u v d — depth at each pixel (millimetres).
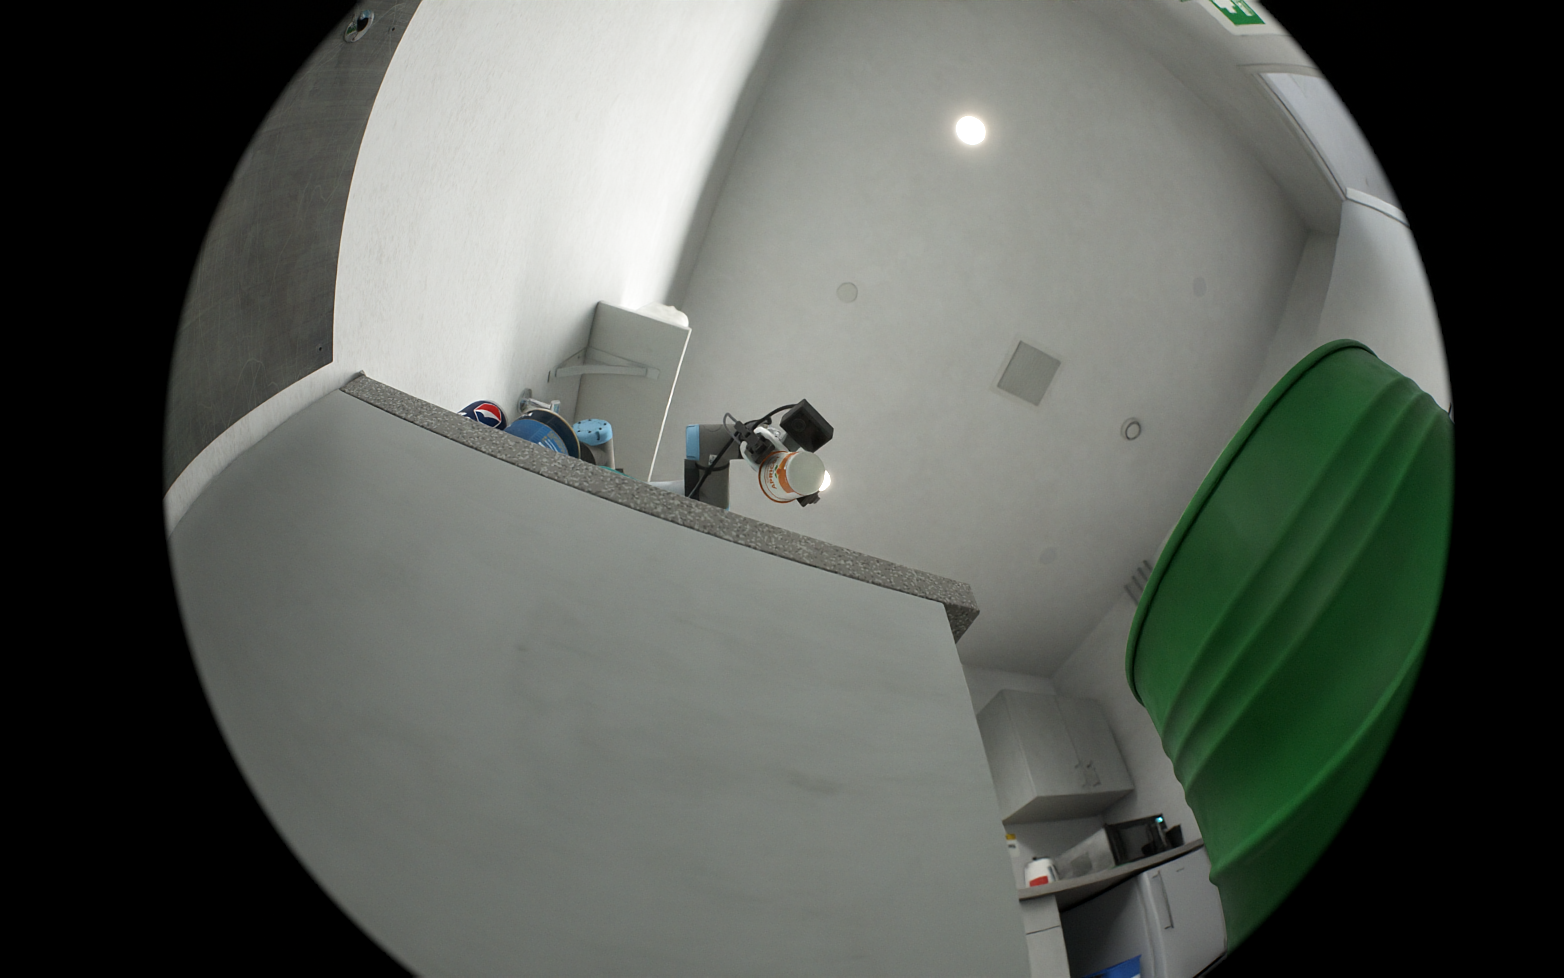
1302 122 882
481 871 114
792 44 1470
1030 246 1845
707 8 702
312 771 95
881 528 2484
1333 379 267
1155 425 2215
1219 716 284
